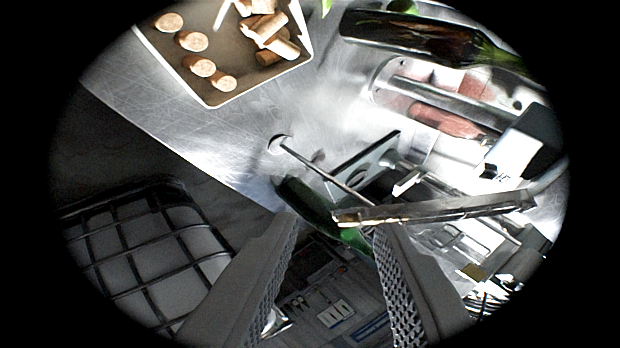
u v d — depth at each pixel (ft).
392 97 1.837
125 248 2.808
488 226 1.807
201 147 1.137
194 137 1.067
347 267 13.915
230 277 0.208
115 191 3.756
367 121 1.967
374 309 12.175
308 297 13.353
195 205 3.859
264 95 1.128
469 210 1.036
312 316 12.593
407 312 0.191
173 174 4.238
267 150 1.463
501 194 0.925
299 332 12.114
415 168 2.518
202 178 4.897
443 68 1.879
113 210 3.282
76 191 3.239
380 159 2.717
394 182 5.064
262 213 7.850
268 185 1.788
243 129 1.215
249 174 1.539
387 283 0.276
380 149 2.525
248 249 0.262
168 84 0.810
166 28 0.547
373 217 1.014
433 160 3.336
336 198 2.899
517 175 1.189
